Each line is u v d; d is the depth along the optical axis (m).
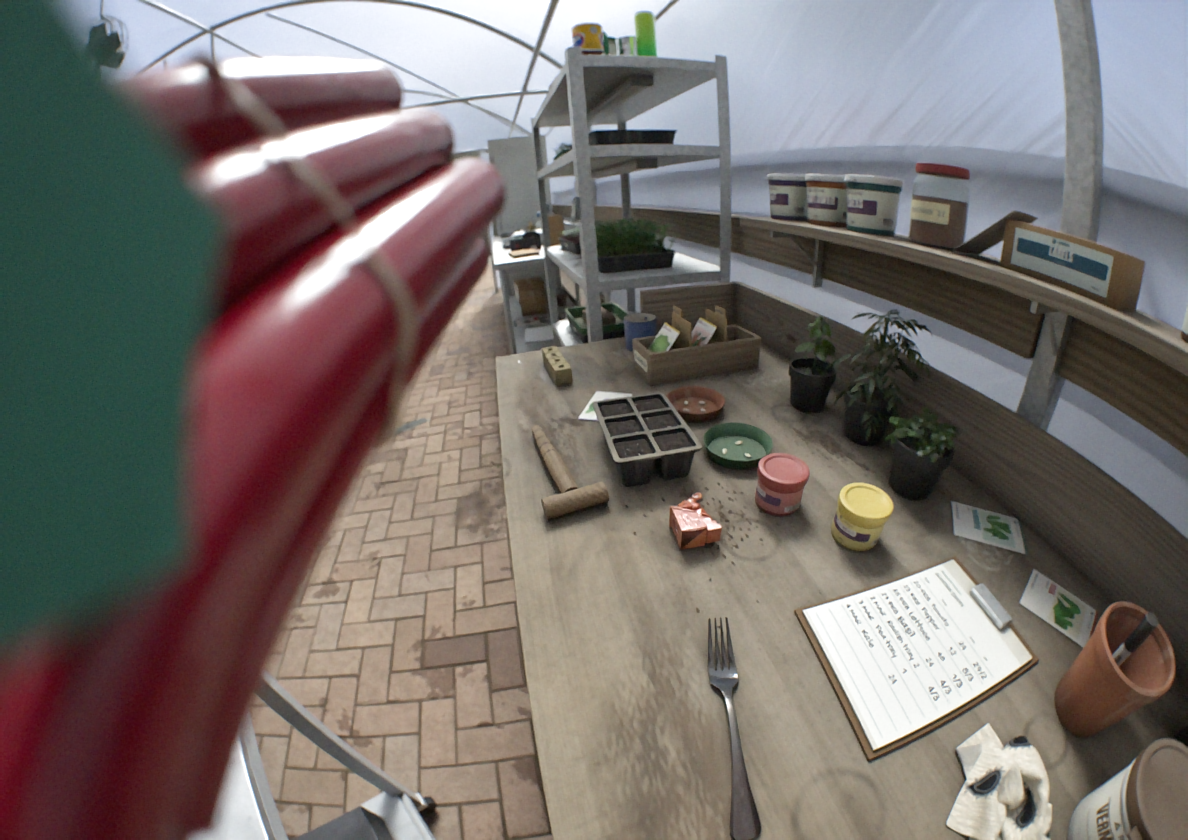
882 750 0.240
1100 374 0.315
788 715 0.293
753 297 1.060
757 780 0.249
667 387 0.869
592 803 0.249
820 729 0.275
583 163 0.983
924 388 0.584
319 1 1.816
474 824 0.752
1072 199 0.306
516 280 4.261
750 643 0.364
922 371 0.583
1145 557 0.212
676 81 1.032
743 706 0.309
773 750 0.269
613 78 0.993
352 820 0.529
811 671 0.326
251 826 0.194
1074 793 0.119
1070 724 0.171
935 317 0.596
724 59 0.909
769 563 0.450
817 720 0.283
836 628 0.353
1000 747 0.187
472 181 0.057
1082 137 0.253
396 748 0.926
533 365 1.030
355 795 0.784
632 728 0.304
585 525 0.537
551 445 0.667
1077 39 0.184
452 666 1.181
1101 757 0.127
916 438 0.520
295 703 0.480
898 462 0.502
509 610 1.373
